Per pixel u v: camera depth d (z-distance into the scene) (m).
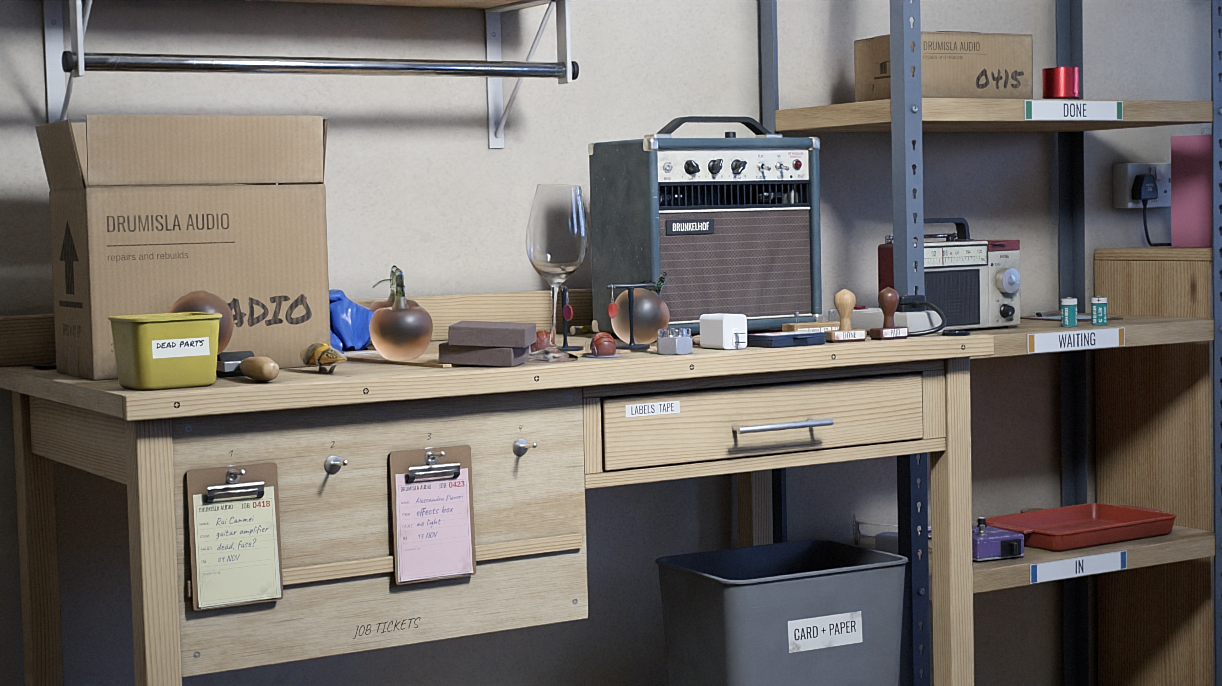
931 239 3.648
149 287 2.500
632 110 3.305
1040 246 3.787
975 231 3.702
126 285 2.485
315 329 2.614
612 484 2.630
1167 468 3.705
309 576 2.405
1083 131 3.759
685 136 3.362
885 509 3.618
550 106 3.225
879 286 3.302
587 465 2.609
